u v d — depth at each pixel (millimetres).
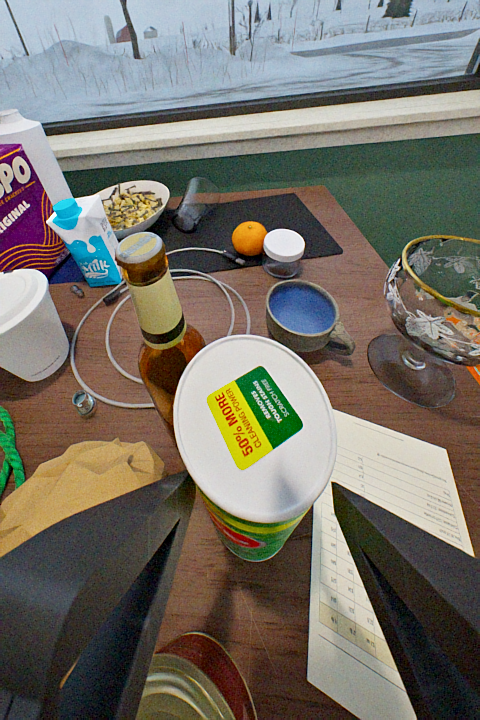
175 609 175
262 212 542
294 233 390
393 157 657
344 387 269
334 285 375
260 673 154
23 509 170
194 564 189
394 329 313
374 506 79
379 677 149
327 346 286
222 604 174
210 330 339
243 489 93
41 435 265
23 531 158
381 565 67
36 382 310
